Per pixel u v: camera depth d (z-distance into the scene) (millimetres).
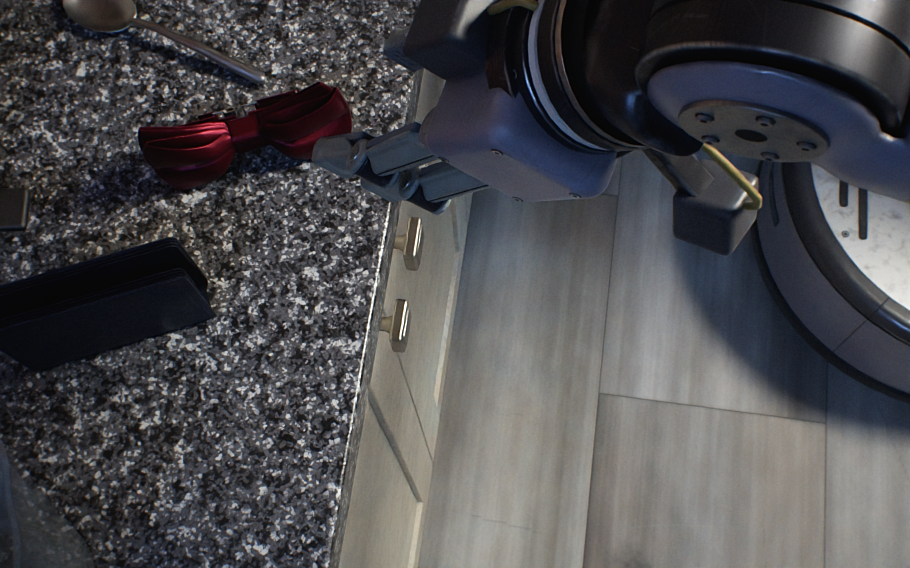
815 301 1400
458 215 1352
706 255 1604
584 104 339
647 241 1616
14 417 626
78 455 617
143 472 612
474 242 1627
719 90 272
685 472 1500
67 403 627
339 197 663
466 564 1472
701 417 1525
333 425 616
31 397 629
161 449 616
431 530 1488
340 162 468
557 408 1537
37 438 621
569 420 1531
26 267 656
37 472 615
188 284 581
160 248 575
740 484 1492
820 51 257
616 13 319
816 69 260
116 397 627
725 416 1524
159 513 604
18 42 708
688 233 411
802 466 1497
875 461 1496
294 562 592
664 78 282
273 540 596
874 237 1328
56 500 609
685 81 276
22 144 684
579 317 1581
